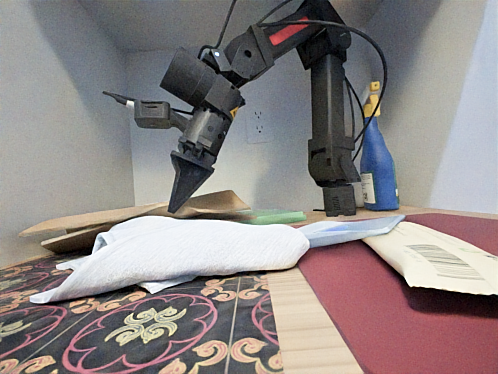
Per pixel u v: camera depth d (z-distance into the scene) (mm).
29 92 357
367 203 528
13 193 318
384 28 565
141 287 171
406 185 536
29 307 156
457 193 407
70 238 286
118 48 630
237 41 360
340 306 113
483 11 342
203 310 128
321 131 479
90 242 324
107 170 529
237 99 357
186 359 90
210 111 341
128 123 644
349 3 557
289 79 645
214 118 335
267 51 384
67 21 452
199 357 91
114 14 526
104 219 293
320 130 482
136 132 650
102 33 563
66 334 117
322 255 200
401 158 545
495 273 102
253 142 633
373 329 94
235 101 354
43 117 376
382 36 575
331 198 474
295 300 133
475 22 354
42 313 144
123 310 137
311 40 522
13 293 186
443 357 77
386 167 483
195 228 196
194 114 346
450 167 416
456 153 402
